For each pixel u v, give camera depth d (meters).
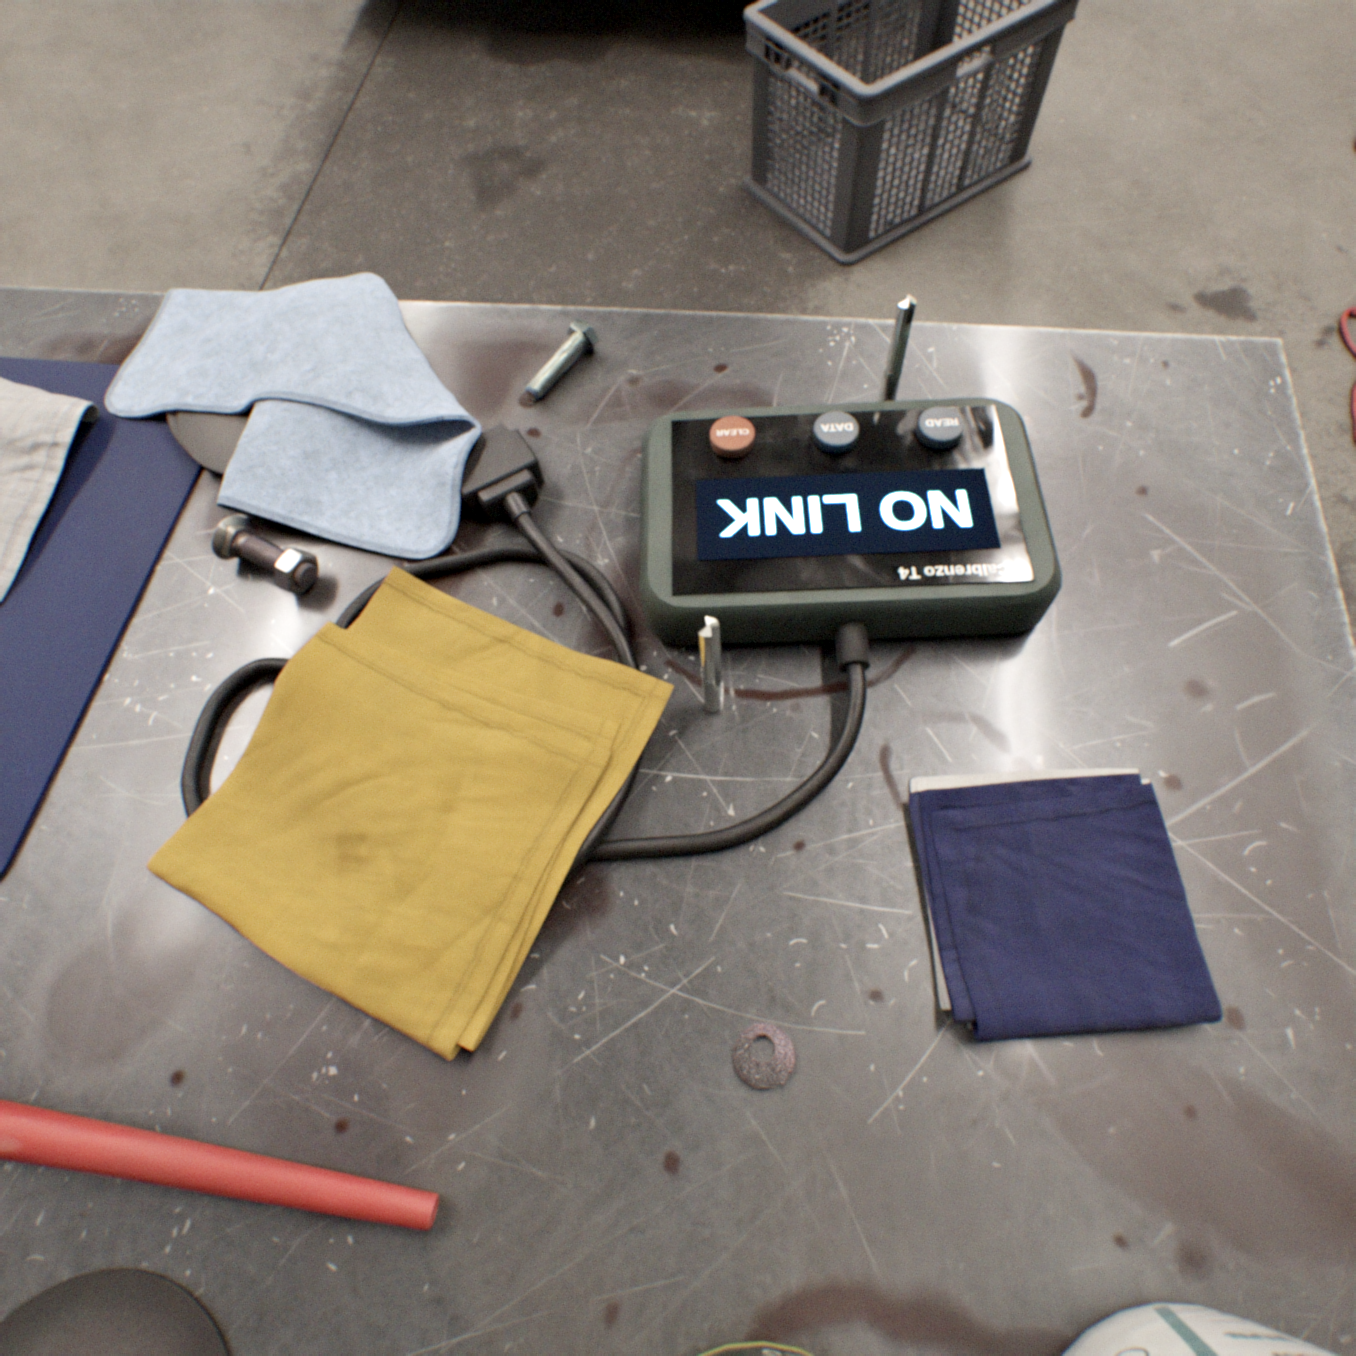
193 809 0.412
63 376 0.560
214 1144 0.336
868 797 0.401
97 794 0.428
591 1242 0.329
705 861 0.393
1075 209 1.851
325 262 1.940
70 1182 0.351
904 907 0.377
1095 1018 0.335
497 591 0.465
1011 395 0.502
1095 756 0.402
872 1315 0.312
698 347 0.536
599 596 0.459
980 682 0.422
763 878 0.387
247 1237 0.338
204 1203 0.344
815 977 0.367
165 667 0.458
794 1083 0.349
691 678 0.434
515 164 2.053
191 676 0.455
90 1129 0.329
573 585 0.444
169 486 0.511
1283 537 0.447
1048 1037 0.350
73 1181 0.351
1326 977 0.352
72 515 0.507
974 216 1.862
